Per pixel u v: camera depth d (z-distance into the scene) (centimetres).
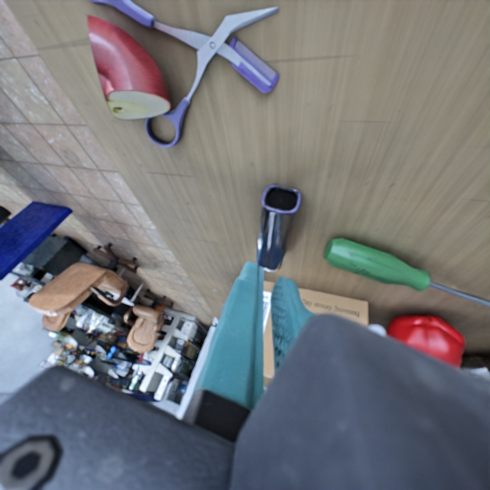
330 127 14.2
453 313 26.1
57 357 441.0
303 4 10.3
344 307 30.3
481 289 21.5
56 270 300.8
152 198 27.0
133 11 12.2
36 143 163.8
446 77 10.7
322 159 16.1
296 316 9.0
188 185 23.0
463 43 9.7
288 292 11.1
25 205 272.1
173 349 452.9
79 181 187.2
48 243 309.5
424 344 24.6
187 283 313.4
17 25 98.6
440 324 25.0
